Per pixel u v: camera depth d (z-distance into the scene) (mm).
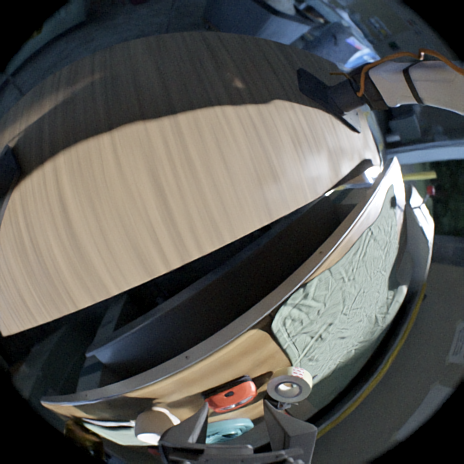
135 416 85
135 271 147
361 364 227
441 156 1208
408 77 64
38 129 82
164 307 376
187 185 164
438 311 275
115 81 119
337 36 691
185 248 166
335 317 193
